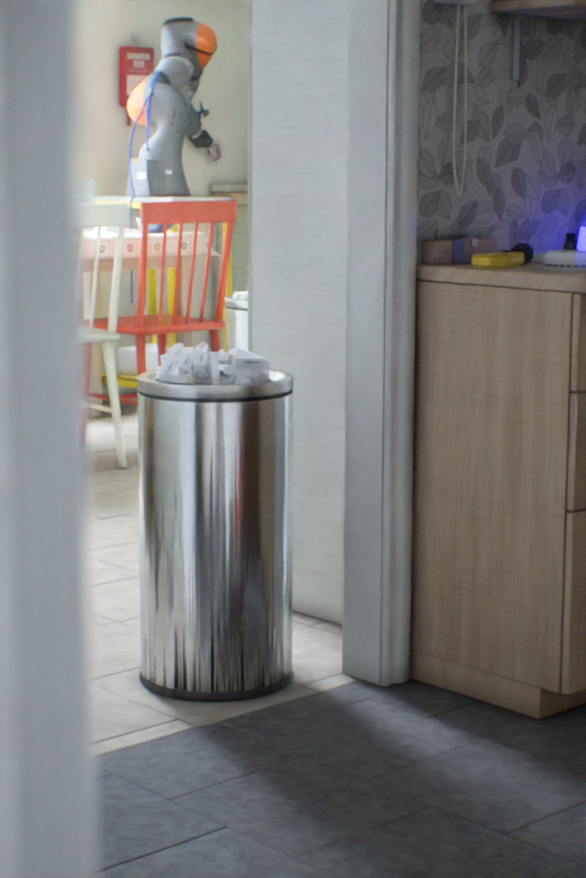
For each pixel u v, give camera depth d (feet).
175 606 10.362
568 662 9.884
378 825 8.493
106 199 21.766
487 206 10.860
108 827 8.446
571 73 11.259
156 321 19.184
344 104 11.516
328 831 8.415
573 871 7.951
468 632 10.452
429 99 10.379
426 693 10.592
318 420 12.060
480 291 10.075
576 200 11.460
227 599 10.303
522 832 8.404
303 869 7.958
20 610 0.845
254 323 12.473
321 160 11.746
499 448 10.096
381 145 10.197
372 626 10.715
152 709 10.250
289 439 10.482
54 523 0.864
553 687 9.980
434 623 10.666
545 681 10.022
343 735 9.811
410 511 10.643
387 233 10.257
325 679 10.856
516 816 8.607
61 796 0.889
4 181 0.808
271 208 12.193
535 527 9.951
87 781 0.900
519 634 10.137
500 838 8.336
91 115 22.936
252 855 8.116
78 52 0.840
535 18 10.947
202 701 10.416
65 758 0.888
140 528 10.585
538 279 9.732
